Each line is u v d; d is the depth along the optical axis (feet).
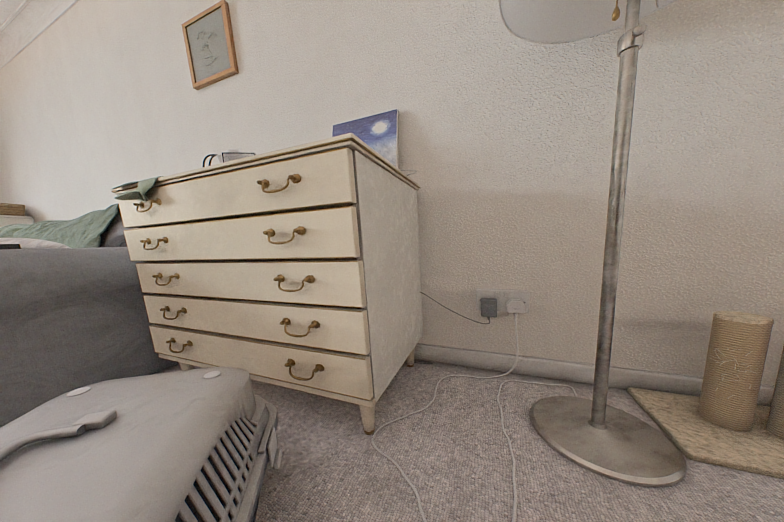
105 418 1.006
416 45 2.503
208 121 3.725
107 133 4.735
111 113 4.577
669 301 2.131
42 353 2.197
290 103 3.154
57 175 5.761
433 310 2.937
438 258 2.805
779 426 1.652
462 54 2.370
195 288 2.139
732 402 1.712
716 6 1.753
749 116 1.786
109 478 0.769
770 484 1.412
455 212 2.649
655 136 1.983
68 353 2.332
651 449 1.610
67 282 2.224
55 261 2.202
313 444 1.824
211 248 1.924
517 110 2.289
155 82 3.999
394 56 2.598
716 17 1.762
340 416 2.110
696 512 1.286
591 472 1.525
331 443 1.827
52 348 2.242
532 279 2.491
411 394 2.375
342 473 1.584
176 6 3.561
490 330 2.733
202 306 2.147
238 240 1.799
